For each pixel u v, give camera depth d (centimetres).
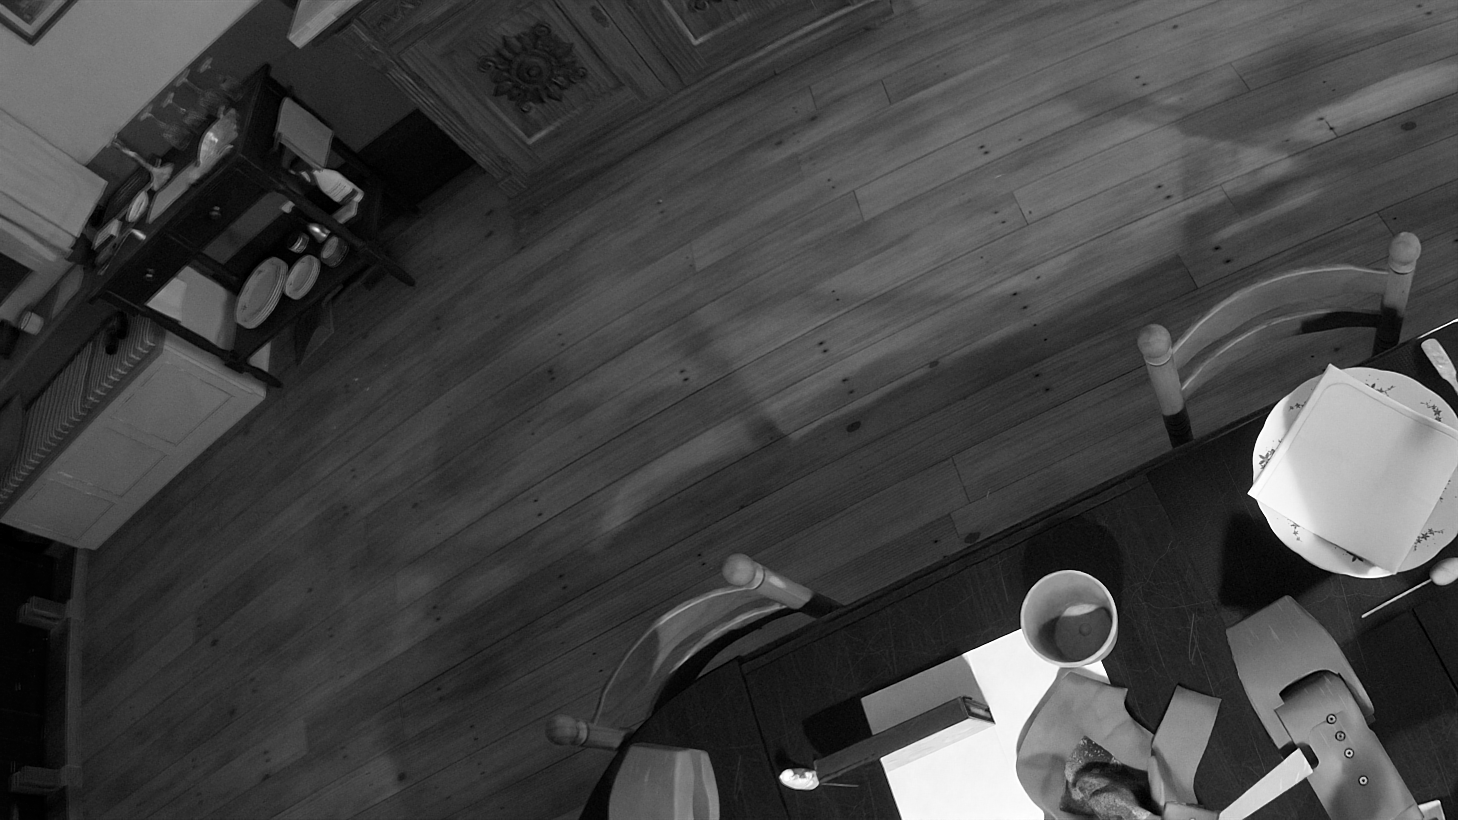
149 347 184.3
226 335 217.3
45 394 184.4
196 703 193.6
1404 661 103.1
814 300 216.9
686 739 105.6
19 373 179.1
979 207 222.0
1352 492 108.5
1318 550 105.9
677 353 215.7
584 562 198.1
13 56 118.7
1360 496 108.1
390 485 211.9
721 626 116.3
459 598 197.8
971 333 209.6
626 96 221.9
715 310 219.1
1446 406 110.3
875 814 101.3
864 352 210.4
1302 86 227.7
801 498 198.9
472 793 179.9
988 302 212.1
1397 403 111.0
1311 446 110.4
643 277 225.7
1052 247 215.9
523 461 209.6
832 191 228.6
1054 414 200.8
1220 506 110.7
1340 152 219.3
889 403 205.2
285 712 190.4
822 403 206.7
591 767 180.8
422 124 228.0
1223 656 104.9
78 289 181.0
